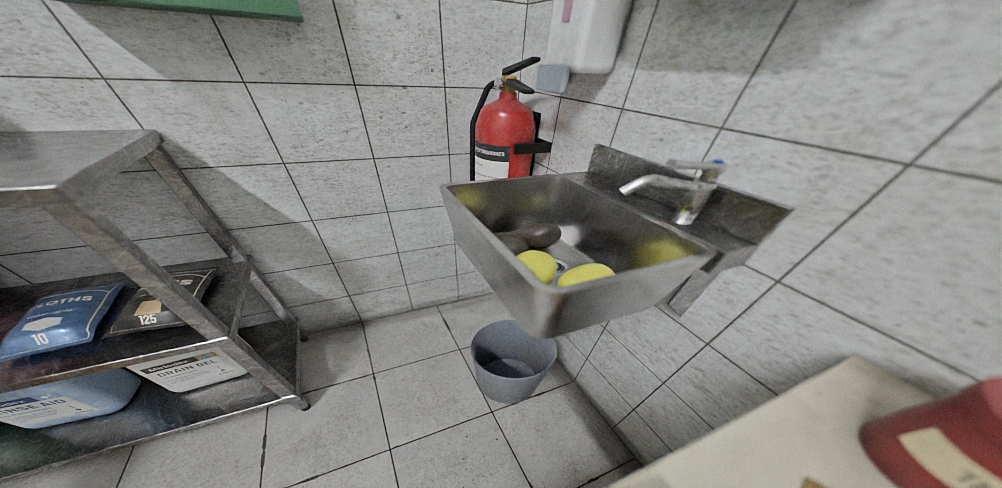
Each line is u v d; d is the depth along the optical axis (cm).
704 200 43.7
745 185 42.9
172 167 64.1
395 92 73.2
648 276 36.5
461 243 58.2
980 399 21.2
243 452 84.2
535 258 48.3
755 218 41.6
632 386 79.3
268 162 73.6
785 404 30.8
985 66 25.1
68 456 70.7
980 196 27.1
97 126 58.7
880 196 32.2
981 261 28.0
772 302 44.3
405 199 94.4
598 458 87.6
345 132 75.2
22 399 66.7
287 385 83.6
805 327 41.7
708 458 26.1
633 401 80.9
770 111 38.0
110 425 76.8
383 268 110.7
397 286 120.0
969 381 30.7
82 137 54.0
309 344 116.0
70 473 78.2
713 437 27.7
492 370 110.0
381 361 111.2
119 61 54.1
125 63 54.5
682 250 44.1
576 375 104.9
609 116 59.8
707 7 40.5
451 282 130.4
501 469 84.0
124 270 46.4
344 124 73.9
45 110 54.9
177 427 77.2
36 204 37.0
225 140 67.5
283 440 87.3
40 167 41.1
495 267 43.1
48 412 71.7
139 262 46.4
